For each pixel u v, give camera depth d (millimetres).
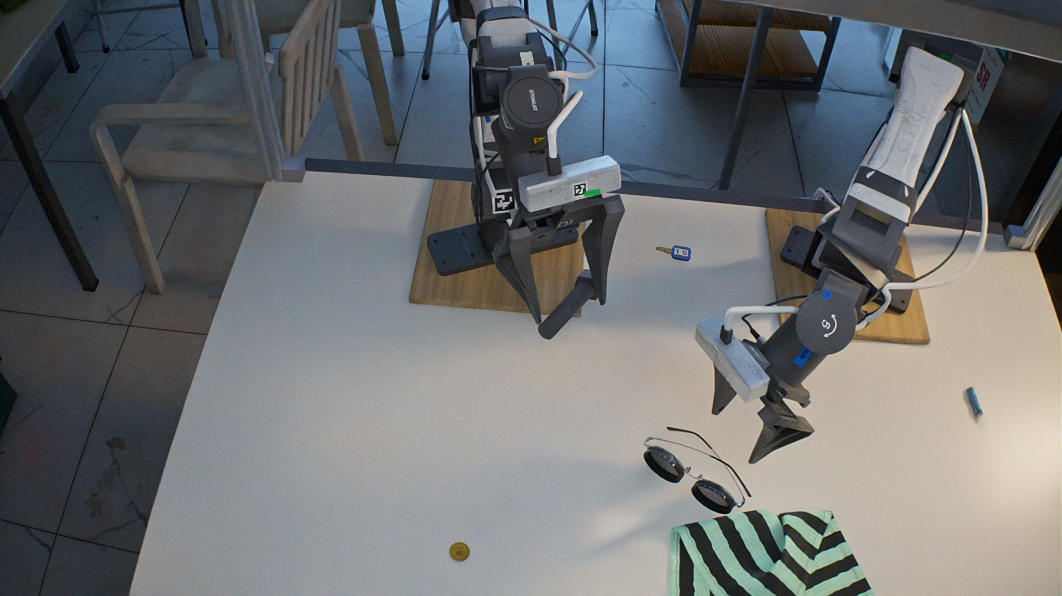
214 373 1044
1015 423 1027
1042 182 1851
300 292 1132
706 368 1077
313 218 1218
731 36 2834
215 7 2038
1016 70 1889
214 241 2251
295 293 1131
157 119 1603
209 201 2347
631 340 1101
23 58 1584
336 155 2476
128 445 1842
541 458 990
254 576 878
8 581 1589
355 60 2776
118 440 1848
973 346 1108
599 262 876
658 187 1284
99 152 1699
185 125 1911
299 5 2239
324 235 1198
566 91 877
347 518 931
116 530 1703
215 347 1069
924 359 1093
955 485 969
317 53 1788
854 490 968
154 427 1878
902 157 792
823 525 929
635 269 1177
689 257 1188
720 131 2602
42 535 1673
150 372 1975
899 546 919
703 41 2803
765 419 807
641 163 2493
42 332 2031
